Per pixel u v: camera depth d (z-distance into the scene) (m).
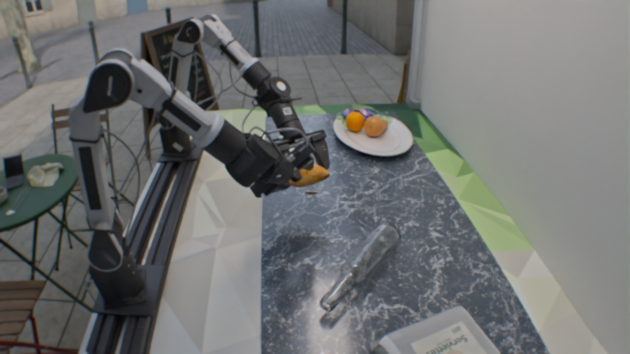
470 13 0.982
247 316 0.636
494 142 0.939
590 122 0.564
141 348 0.519
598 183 0.552
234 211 0.906
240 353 0.567
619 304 0.488
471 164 1.082
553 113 0.677
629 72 0.460
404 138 1.195
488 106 0.954
